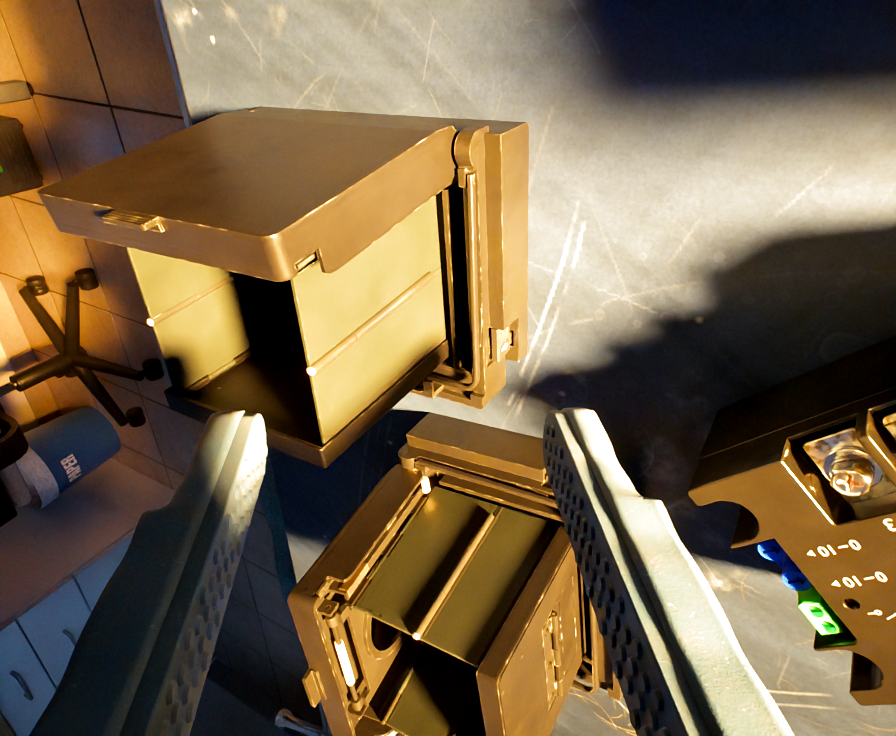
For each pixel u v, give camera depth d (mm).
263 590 2342
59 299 2078
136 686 88
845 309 166
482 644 192
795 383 177
